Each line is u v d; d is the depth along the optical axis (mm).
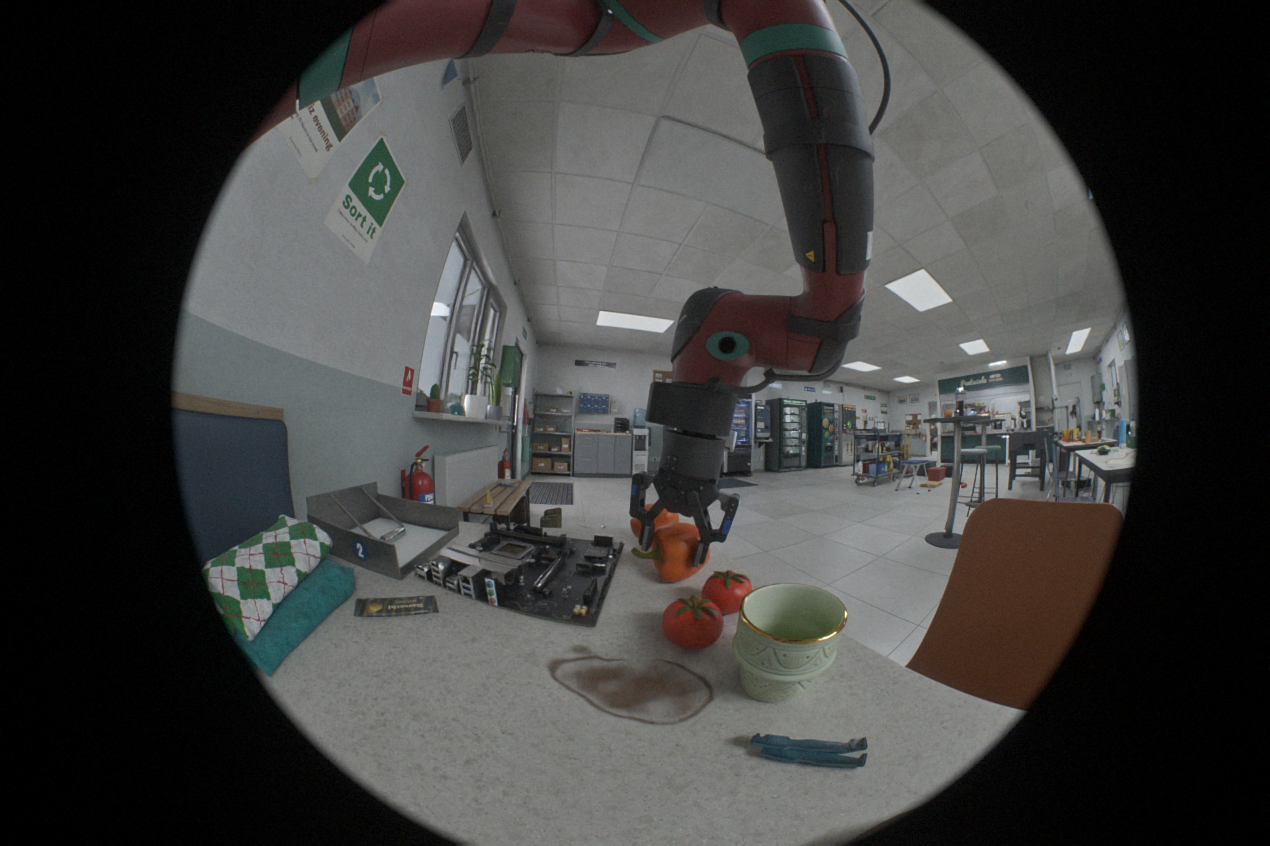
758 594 182
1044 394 2409
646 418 335
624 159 1426
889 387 8482
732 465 5610
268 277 178
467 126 835
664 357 6422
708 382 289
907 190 1153
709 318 295
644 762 74
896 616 805
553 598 261
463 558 270
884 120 709
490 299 2285
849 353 5207
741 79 771
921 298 2482
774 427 6555
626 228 2184
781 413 6346
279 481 249
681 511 326
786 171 158
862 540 1847
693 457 301
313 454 427
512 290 2852
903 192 1189
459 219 1224
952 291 2102
